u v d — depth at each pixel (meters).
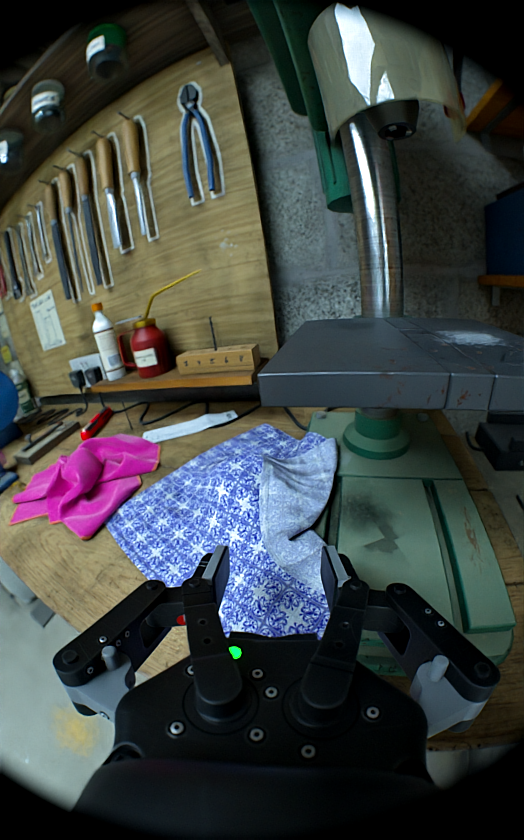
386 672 0.108
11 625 0.792
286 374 0.093
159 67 0.247
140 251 0.449
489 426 0.339
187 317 0.488
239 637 0.072
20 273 0.588
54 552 0.248
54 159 0.380
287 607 0.150
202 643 0.062
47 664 0.661
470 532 0.161
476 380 0.068
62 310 0.595
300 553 0.169
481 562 0.135
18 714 0.437
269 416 0.487
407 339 0.118
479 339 0.107
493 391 0.067
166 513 0.295
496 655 0.083
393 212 0.176
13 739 0.341
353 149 0.157
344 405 0.090
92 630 0.066
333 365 0.093
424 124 0.219
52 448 0.510
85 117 0.328
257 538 0.218
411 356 0.091
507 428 0.321
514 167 0.188
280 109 0.281
